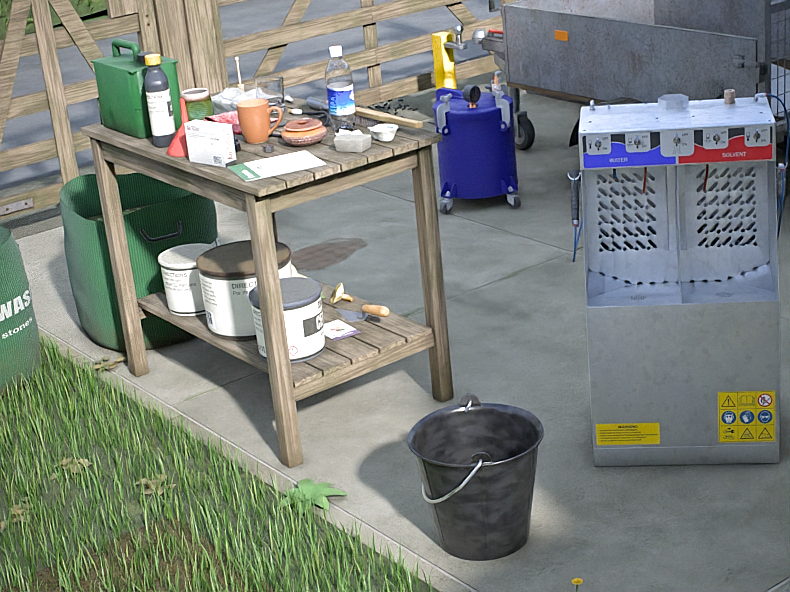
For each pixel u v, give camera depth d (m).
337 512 3.585
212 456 3.869
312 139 3.795
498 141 5.524
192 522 3.565
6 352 4.339
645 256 3.694
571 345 4.380
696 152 3.432
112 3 5.800
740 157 3.423
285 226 5.657
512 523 3.297
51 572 3.433
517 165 6.123
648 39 5.125
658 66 5.125
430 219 3.914
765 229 3.643
